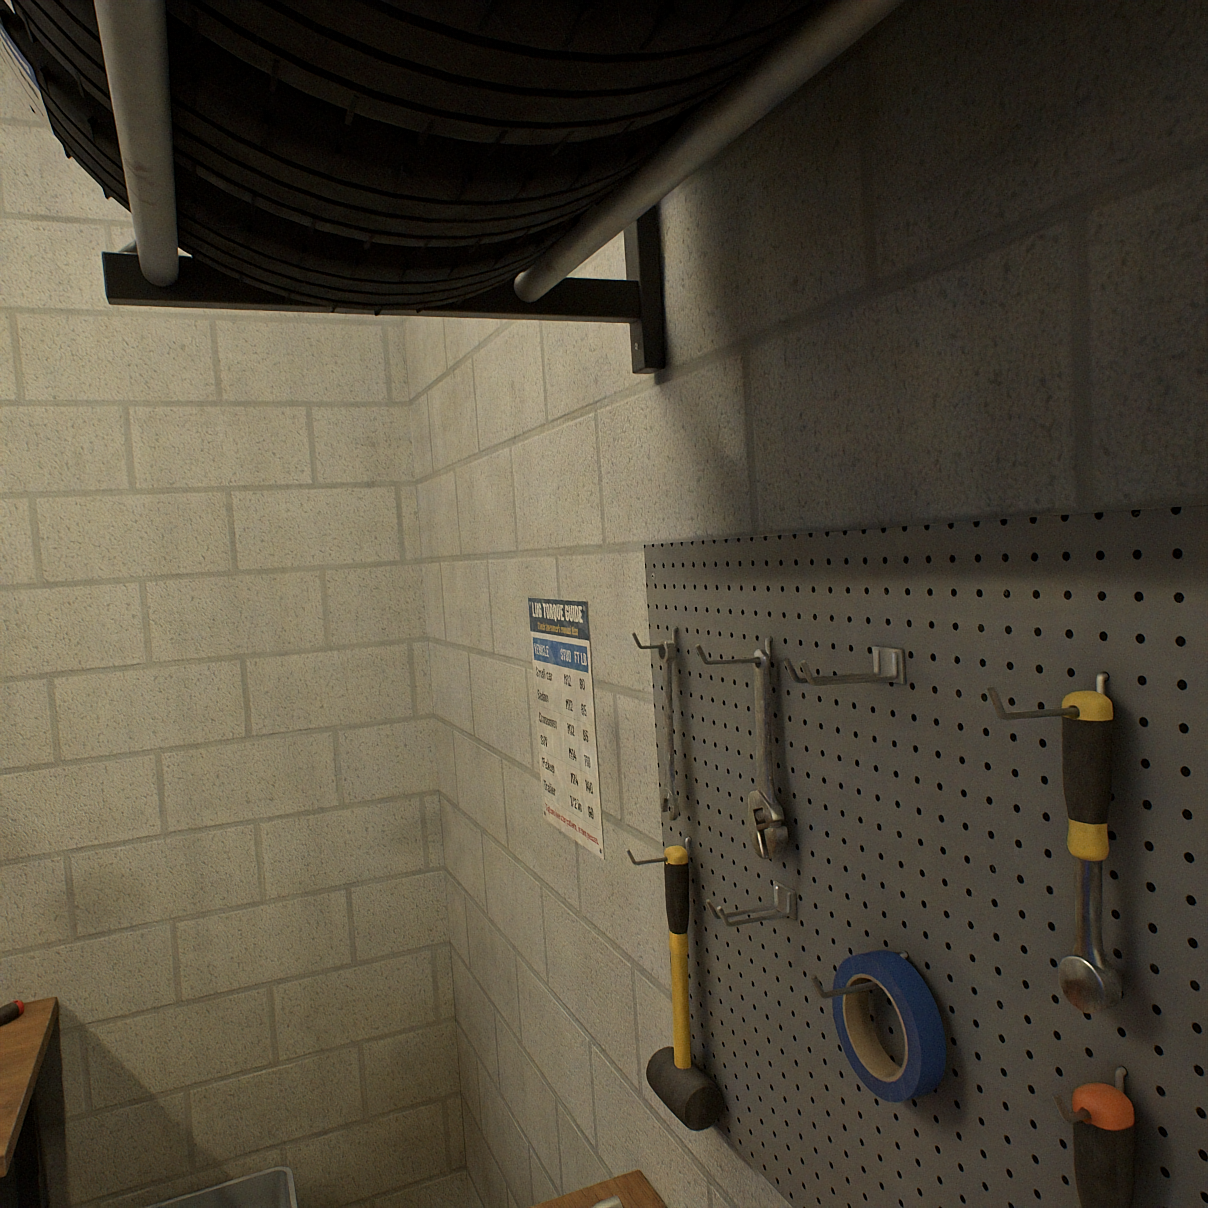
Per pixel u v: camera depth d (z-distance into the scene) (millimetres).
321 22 490
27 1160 2120
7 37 756
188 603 2301
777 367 955
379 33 489
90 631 2223
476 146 656
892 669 788
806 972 954
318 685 2421
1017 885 693
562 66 515
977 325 715
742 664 1017
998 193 688
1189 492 576
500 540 1858
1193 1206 589
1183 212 567
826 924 915
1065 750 609
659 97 591
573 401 1455
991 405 709
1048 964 673
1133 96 590
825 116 857
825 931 918
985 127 695
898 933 819
